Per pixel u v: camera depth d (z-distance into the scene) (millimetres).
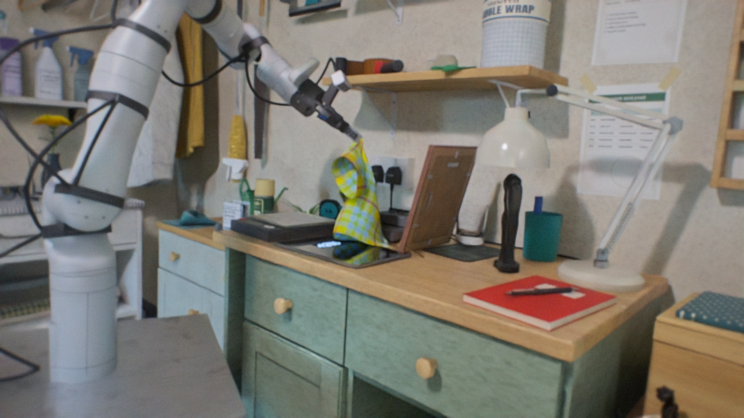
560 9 1117
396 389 837
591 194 1096
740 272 924
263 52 1096
